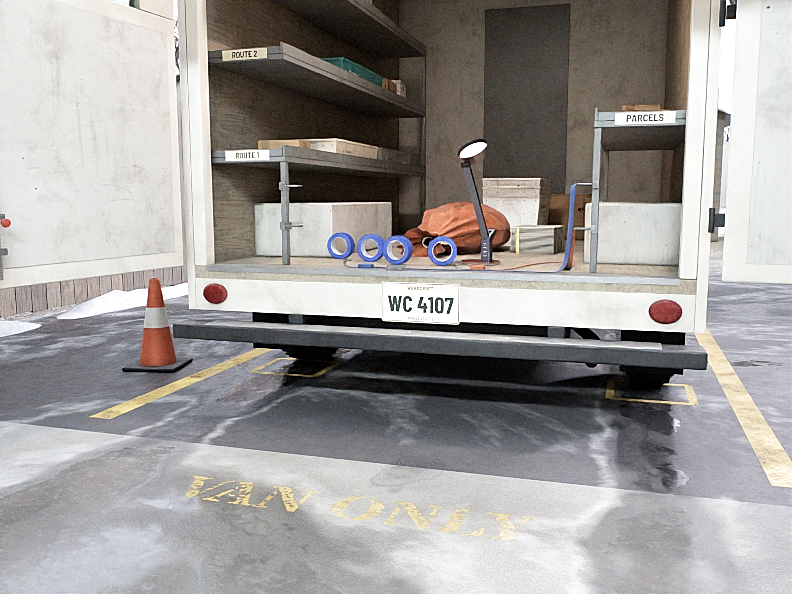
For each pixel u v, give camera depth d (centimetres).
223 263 311.1
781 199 222.4
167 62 275.2
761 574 166.8
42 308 540.8
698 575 166.7
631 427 275.5
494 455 245.9
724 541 183.2
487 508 203.7
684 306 247.2
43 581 164.4
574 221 478.6
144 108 265.5
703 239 242.6
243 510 202.6
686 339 447.5
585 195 474.7
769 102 220.4
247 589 161.4
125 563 172.8
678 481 222.5
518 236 362.2
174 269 699.9
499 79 533.4
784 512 199.9
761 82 220.7
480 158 294.1
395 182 557.6
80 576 166.7
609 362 244.8
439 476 227.4
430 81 548.9
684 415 290.5
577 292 257.0
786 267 224.4
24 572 168.3
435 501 208.6
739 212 228.0
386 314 278.8
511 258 334.2
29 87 220.3
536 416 289.9
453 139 549.7
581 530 189.9
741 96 223.6
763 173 223.6
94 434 268.2
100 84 245.8
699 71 236.2
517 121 533.7
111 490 216.4
